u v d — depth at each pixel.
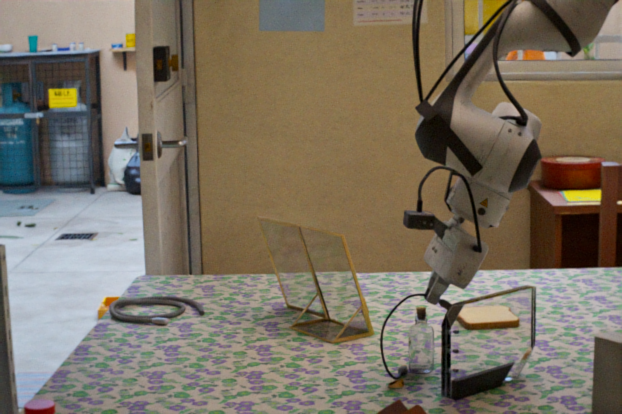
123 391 1.846
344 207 3.676
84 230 7.400
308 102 3.630
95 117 8.949
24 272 6.216
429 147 1.779
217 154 3.656
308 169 3.660
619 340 1.594
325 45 3.605
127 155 8.974
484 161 1.762
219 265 3.707
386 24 3.593
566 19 1.744
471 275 1.805
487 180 1.781
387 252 3.696
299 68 3.615
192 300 2.386
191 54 3.612
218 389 1.852
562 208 3.194
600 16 1.757
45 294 5.717
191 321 2.265
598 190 3.412
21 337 4.948
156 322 2.236
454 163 1.786
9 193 8.983
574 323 2.174
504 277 2.564
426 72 3.613
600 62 3.636
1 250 2.035
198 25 3.599
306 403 1.777
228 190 3.672
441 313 2.280
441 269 1.847
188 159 3.659
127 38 9.024
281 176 3.664
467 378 1.778
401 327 2.189
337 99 3.628
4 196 8.872
